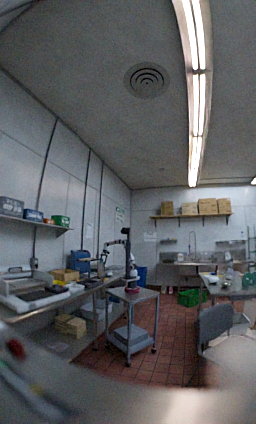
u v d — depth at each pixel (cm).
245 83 111.1
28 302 82.5
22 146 146.1
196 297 293.8
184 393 26.7
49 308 95.1
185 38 77.1
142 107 184.0
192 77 122.4
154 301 337.7
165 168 363.2
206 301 303.7
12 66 94.9
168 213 438.7
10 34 55.4
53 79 129.4
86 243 268.2
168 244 448.1
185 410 19.4
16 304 75.8
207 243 409.1
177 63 111.5
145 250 468.4
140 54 105.7
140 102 175.1
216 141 238.7
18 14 36.0
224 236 394.7
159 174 398.3
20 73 108.2
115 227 390.6
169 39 84.5
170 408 21.4
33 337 125.4
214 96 146.1
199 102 157.3
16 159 140.4
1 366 23.7
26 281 117.3
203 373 96.1
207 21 52.3
